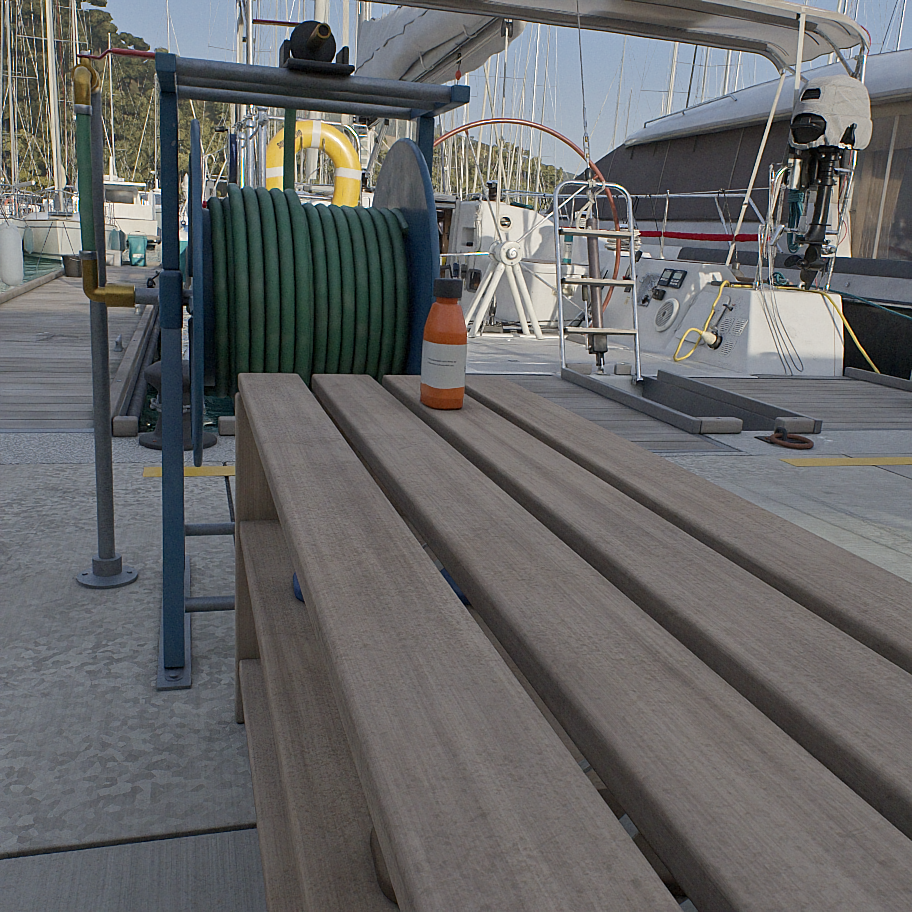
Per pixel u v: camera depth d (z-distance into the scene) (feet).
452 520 1.860
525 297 18.610
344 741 2.050
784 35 17.374
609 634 1.363
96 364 4.824
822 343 16.124
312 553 1.625
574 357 16.235
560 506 2.004
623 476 2.295
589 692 1.183
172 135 4.150
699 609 1.478
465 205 25.502
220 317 3.978
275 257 3.975
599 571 1.747
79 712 3.754
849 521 7.138
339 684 1.192
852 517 7.253
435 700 1.140
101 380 4.848
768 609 1.495
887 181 21.929
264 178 8.578
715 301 16.692
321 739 2.052
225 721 3.753
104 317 4.787
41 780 3.292
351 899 1.569
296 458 2.279
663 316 18.021
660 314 18.167
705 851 0.887
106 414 4.903
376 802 0.961
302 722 2.118
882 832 0.931
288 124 4.828
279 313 4.002
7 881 2.789
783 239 25.069
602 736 1.091
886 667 1.308
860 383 15.071
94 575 5.082
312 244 4.125
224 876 2.866
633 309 14.442
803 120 15.137
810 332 16.164
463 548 1.698
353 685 1.165
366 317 4.159
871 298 20.048
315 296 4.089
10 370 11.535
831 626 1.441
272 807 2.747
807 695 1.211
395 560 1.615
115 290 4.238
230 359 4.110
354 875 1.627
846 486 8.225
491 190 24.859
